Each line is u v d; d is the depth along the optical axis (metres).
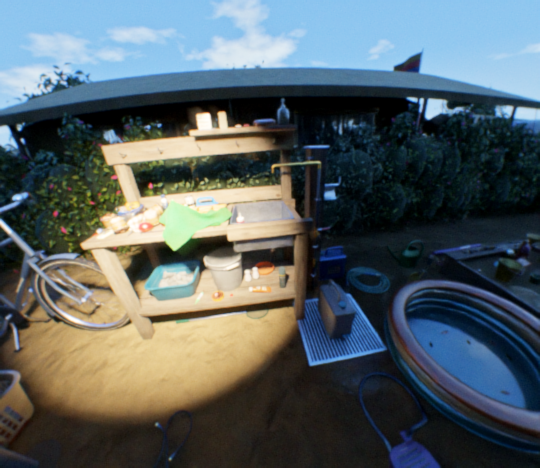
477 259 1.691
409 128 2.098
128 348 1.271
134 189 1.327
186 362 1.177
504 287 1.333
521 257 1.575
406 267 1.921
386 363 1.098
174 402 0.970
